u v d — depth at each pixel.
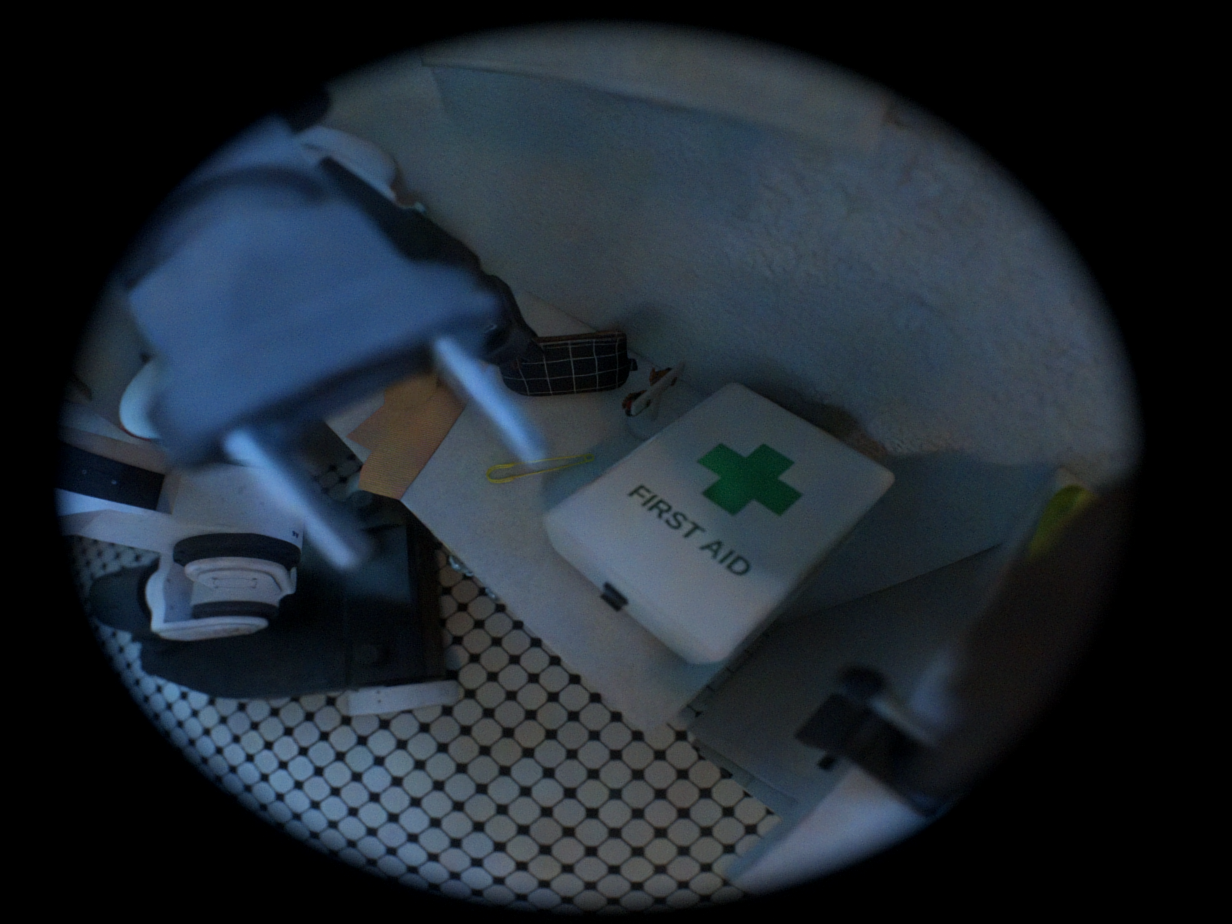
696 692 0.391
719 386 0.557
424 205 0.728
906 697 0.232
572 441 0.543
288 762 0.833
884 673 0.386
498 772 0.838
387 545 0.915
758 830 0.767
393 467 0.522
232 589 0.526
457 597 1.040
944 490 0.423
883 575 0.596
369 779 0.824
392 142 0.643
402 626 0.813
